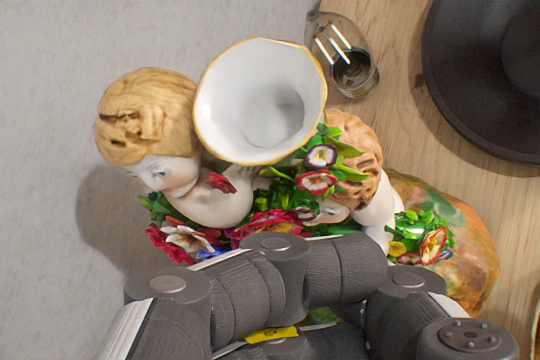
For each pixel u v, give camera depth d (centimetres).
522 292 44.2
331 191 28.2
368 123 50.8
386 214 35.6
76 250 39.7
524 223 45.3
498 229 45.7
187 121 28.0
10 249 35.7
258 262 24.2
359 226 37.1
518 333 43.6
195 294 22.0
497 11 48.1
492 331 22.7
